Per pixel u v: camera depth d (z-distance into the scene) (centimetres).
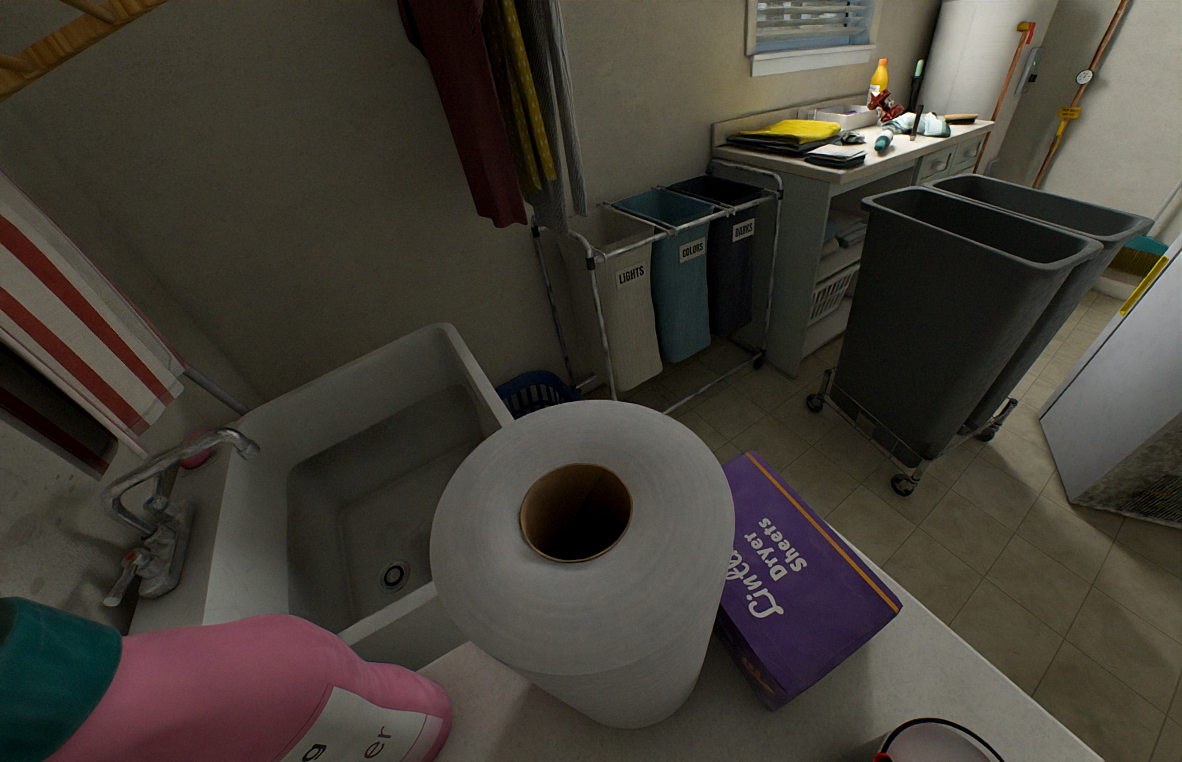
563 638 12.5
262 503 64.5
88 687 10.8
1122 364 102.1
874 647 28.3
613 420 19.4
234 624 16.5
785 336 170.0
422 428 93.0
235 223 88.5
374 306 119.7
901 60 185.7
